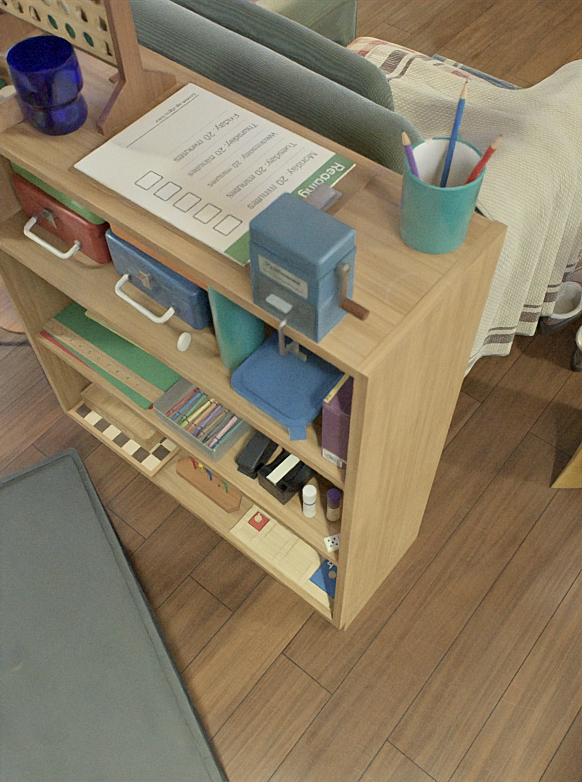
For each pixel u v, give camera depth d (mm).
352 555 1199
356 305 767
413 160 785
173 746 1044
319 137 998
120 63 968
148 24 1194
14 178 1247
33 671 1103
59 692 1086
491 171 1379
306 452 1051
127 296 1184
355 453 918
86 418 1735
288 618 1564
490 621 1554
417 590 1593
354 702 1471
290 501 1317
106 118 992
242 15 1235
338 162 958
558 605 1571
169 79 1049
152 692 1084
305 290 750
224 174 948
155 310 1199
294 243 720
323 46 1173
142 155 971
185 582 1610
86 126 1016
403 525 1434
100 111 1034
